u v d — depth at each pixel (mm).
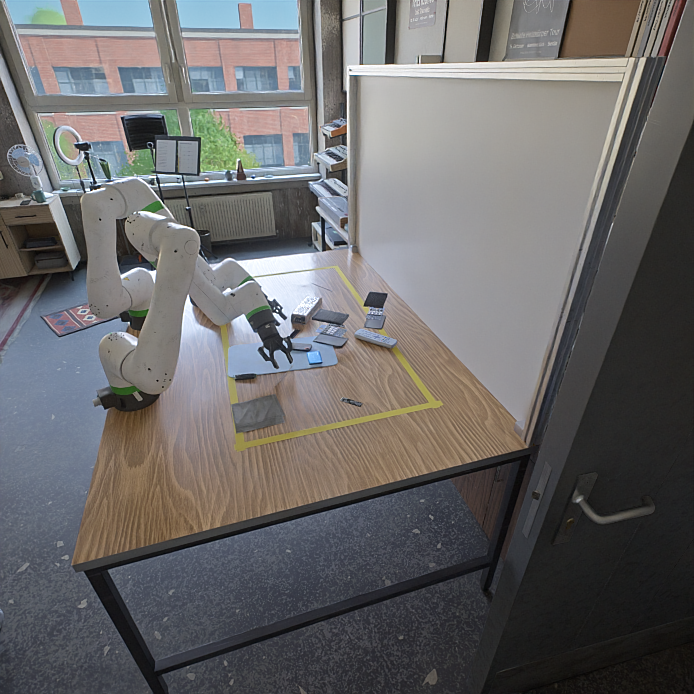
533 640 1283
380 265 2429
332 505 1225
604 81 898
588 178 1019
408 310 2109
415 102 1745
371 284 2367
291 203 5375
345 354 1788
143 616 1735
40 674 1576
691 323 721
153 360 1300
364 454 1323
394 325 1987
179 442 1373
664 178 577
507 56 2307
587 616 1281
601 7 1684
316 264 2617
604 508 975
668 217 598
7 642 1665
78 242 4905
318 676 1559
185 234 1250
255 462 1300
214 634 1677
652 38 1308
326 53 4443
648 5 1309
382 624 1701
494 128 1310
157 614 1740
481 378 1611
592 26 1732
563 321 1114
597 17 1706
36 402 2858
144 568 1900
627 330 695
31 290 4303
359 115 2359
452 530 2041
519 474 1425
